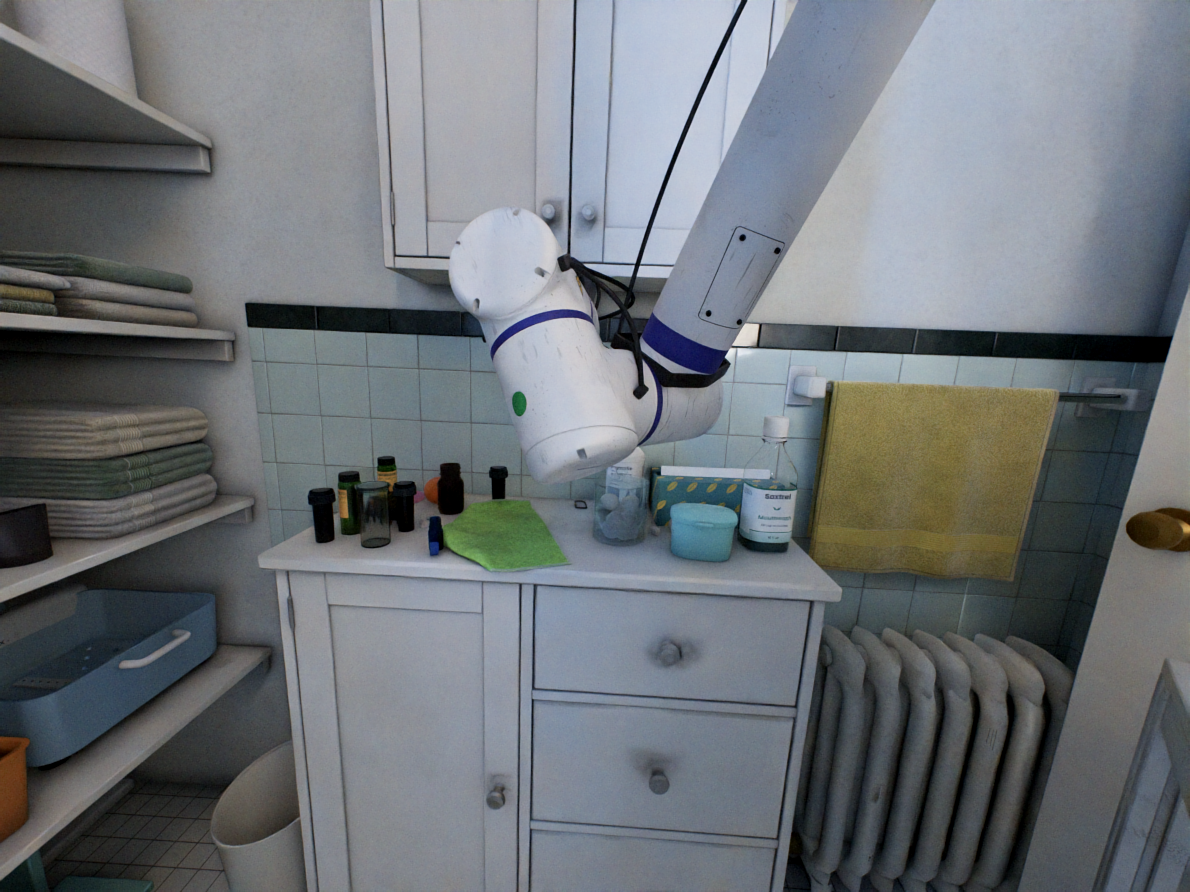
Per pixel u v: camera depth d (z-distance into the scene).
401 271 0.790
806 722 0.680
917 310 0.898
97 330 0.706
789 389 0.921
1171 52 0.799
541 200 0.729
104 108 0.751
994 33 0.804
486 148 0.723
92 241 0.939
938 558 0.891
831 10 0.303
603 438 0.353
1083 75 0.811
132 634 1.065
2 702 0.718
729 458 0.966
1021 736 0.836
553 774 0.717
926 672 0.831
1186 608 0.640
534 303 0.372
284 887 0.864
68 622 1.016
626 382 0.394
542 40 0.686
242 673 1.020
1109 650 0.718
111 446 0.761
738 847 0.731
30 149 0.886
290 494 1.025
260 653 1.078
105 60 0.754
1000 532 0.889
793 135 0.333
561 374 0.361
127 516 0.789
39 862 0.840
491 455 0.987
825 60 0.312
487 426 0.975
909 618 1.021
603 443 0.353
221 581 1.082
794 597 0.626
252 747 1.173
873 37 0.303
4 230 0.942
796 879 1.033
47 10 0.707
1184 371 0.640
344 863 0.770
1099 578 0.962
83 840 1.058
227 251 0.931
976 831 0.868
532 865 0.754
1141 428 0.900
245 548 1.063
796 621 0.647
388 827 0.759
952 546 0.884
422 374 0.958
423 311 0.930
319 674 0.699
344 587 0.668
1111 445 0.930
